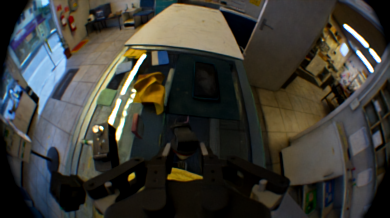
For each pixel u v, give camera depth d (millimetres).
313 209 458
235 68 459
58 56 1559
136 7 2227
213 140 723
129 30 2397
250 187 65
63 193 60
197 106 306
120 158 941
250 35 1268
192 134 126
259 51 1286
